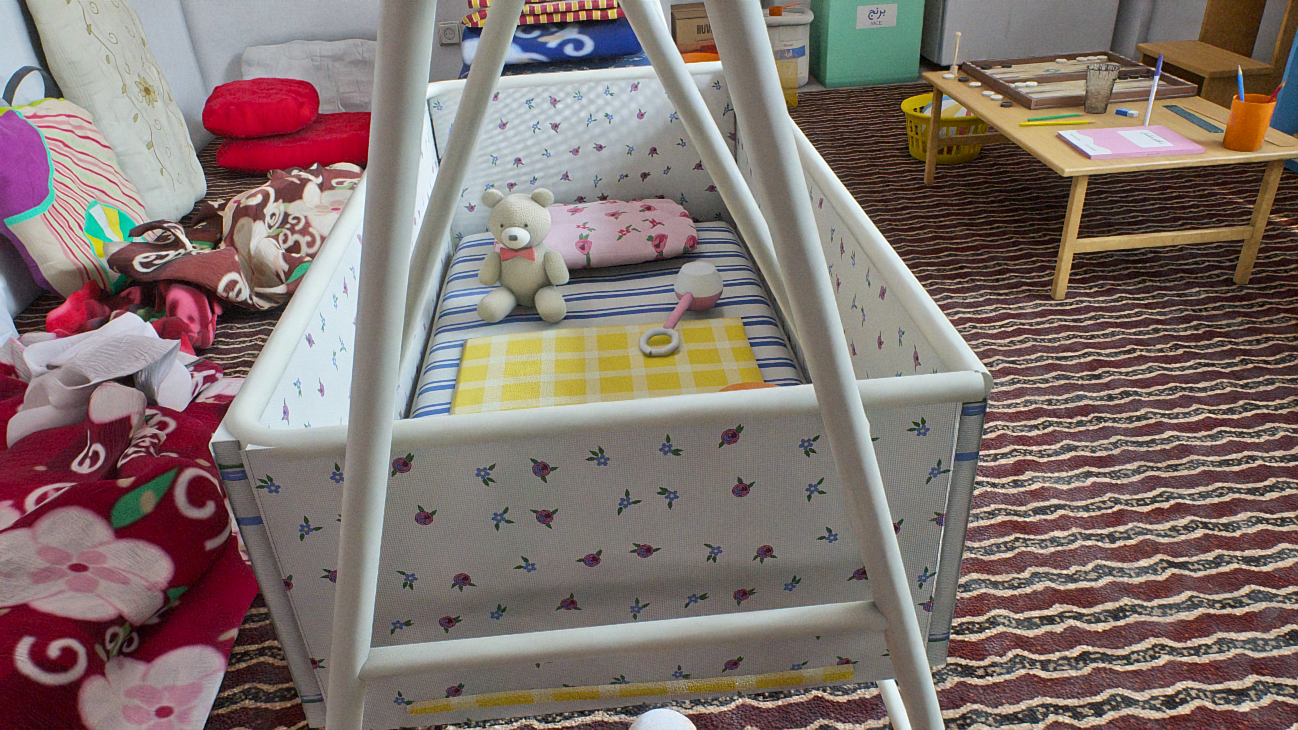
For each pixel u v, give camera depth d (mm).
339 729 560
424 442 550
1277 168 1849
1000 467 1483
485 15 2531
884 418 569
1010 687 1115
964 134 2673
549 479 571
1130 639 1169
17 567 1109
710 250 1291
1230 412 1580
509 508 579
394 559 594
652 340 1065
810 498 594
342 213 867
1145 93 2140
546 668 654
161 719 1122
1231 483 1419
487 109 440
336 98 3237
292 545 583
